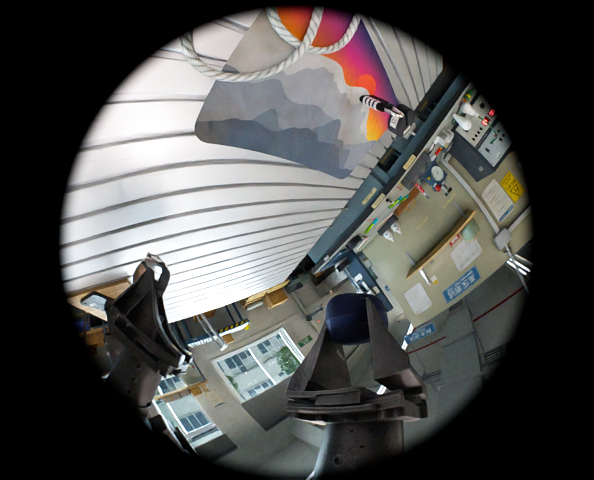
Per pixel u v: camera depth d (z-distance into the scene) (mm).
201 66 63
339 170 371
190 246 295
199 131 135
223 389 1622
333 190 441
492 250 568
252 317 2857
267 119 175
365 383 2311
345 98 188
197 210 246
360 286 1050
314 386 82
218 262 404
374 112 240
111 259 146
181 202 202
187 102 94
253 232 399
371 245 1474
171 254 264
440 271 983
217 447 746
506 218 438
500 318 765
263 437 1160
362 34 73
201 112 115
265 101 148
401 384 55
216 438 864
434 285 1032
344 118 232
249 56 80
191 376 1506
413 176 553
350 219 838
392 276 1351
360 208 785
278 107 165
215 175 209
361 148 335
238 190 262
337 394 61
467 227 651
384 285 3257
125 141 76
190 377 1483
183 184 182
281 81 128
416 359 1881
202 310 600
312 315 3195
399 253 1277
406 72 145
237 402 1544
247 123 165
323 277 4420
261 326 2817
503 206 445
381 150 389
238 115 148
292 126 206
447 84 838
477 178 537
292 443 1174
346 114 224
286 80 129
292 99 161
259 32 56
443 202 888
